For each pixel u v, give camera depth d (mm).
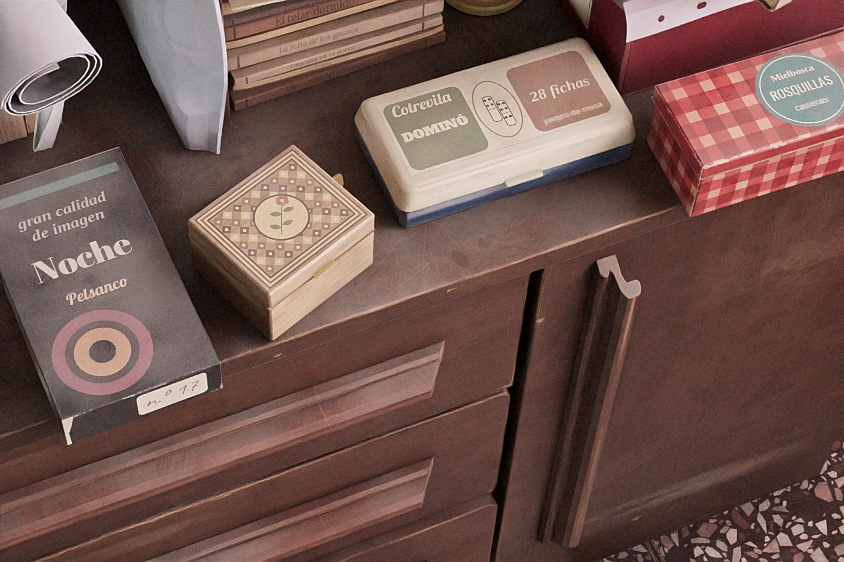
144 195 1340
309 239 1255
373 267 1314
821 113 1326
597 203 1352
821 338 1675
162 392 1227
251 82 1374
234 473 1426
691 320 1538
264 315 1257
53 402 1211
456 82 1353
